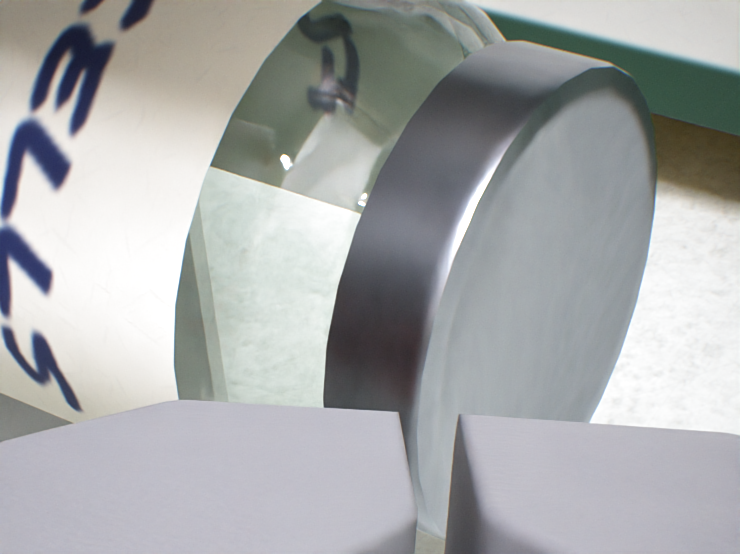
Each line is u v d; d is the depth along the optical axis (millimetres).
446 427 239
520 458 81
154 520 65
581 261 260
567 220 251
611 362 281
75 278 248
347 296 231
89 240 245
